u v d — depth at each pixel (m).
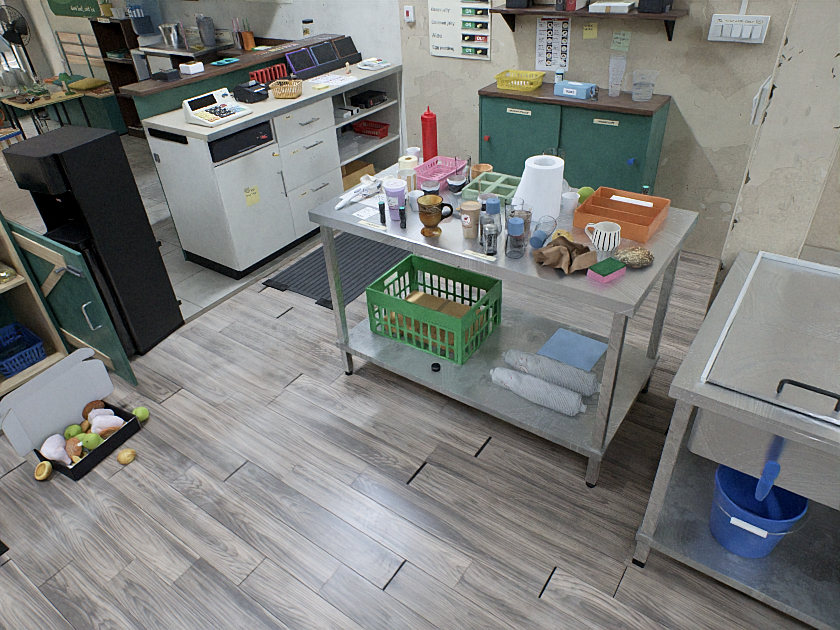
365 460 2.363
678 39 3.044
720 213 3.357
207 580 1.972
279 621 1.844
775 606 1.656
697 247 3.533
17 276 2.629
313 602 1.889
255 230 3.493
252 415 2.613
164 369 2.917
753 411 1.385
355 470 2.324
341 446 2.432
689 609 1.803
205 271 3.708
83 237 2.656
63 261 2.347
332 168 3.876
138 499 2.266
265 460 2.393
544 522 2.083
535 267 1.865
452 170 2.549
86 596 1.949
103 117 6.073
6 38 6.470
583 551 1.982
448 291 2.991
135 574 2.005
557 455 2.329
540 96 3.323
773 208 1.884
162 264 3.002
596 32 3.260
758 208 1.911
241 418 2.602
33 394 2.339
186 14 5.163
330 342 3.024
